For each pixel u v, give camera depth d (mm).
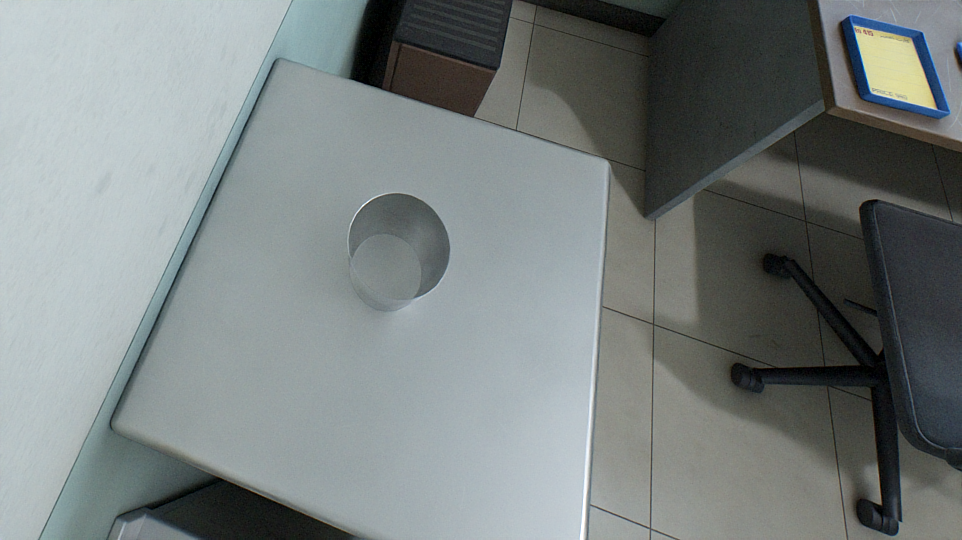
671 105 1688
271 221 507
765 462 1347
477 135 562
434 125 566
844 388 1439
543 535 398
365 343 458
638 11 1943
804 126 1843
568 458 423
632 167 1738
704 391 1421
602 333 1482
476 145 556
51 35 231
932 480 1343
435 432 428
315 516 401
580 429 433
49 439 337
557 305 480
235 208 512
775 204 1695
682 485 1316
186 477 796
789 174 1749
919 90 1032
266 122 559
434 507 404
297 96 577
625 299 1530
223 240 497
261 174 531
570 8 2022
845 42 1093
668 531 1269
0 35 203
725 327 1504
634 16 1957
